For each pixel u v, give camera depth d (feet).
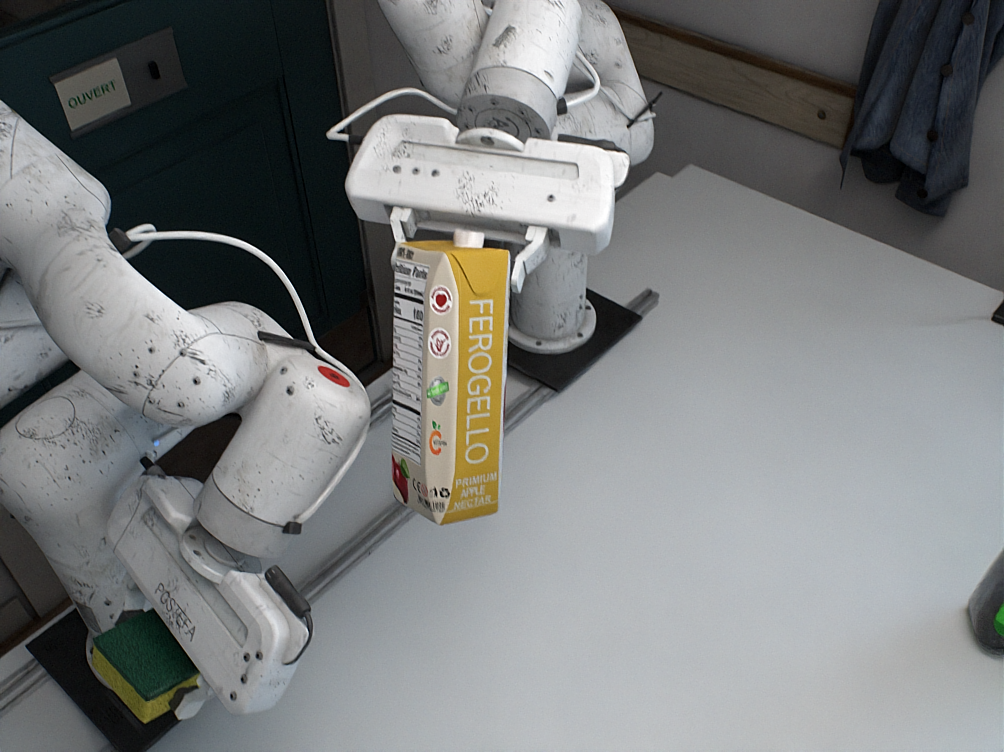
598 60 3.575
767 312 4.359
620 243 4.739
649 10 6.212
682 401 3.972
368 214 2.426
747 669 3.117
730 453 3.769
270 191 6.582
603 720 3.002
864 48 5.416
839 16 5.411
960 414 3.899
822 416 3.902
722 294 4.453
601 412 3.934
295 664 2.238
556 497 3.626
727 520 3.540
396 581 3.372
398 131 2.419
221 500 2.208
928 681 3.079
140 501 2.429
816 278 4.527
